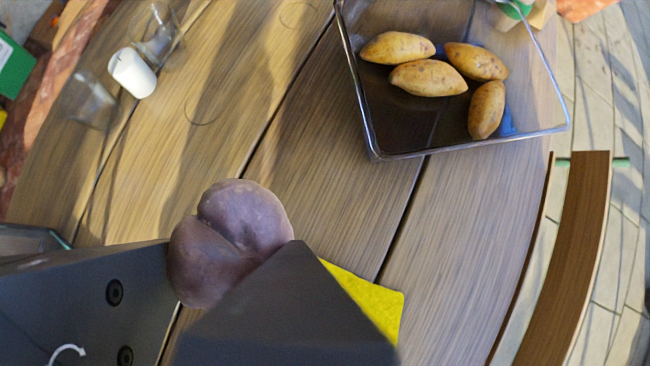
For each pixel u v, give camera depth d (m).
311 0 0.437
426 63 0.371
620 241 1.187
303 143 0.388
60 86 1.177
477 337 0.350
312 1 0.437
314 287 0.051
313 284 0.053
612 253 1.169
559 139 1.273
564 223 0.372
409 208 0.381
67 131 0.372
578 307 0.295
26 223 0.336
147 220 0.356
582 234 0.338
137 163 0.370
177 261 0.092
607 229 1.195
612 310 1.110
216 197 0.104
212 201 0.104
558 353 0.286
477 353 0.345
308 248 0.096
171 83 0.396
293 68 0.409
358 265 0.362
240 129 0.387
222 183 0.110
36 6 1.171
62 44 1.231
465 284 0.364
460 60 0.390
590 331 1.079
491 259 0.372
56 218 0.344
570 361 1.044
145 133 0.379
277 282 0.054
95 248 0.072
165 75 0.398
